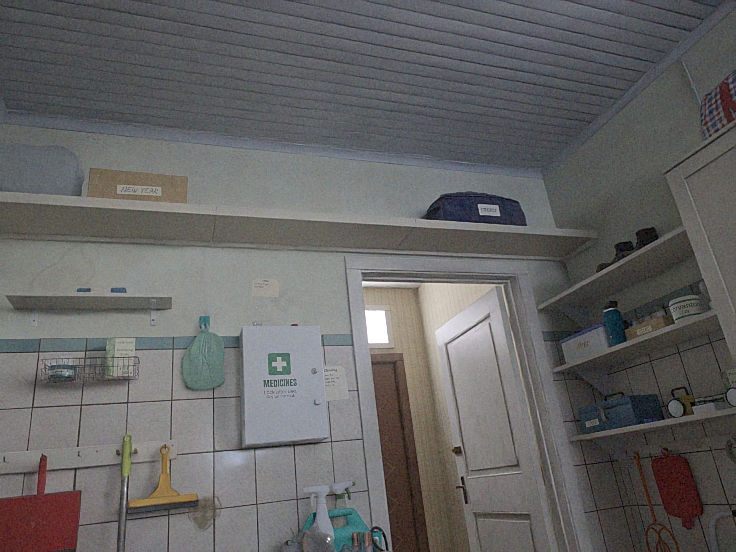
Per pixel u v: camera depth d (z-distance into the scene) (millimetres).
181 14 1897
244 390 2033
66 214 2004
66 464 1854
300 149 2688
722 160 1684
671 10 2128
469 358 3246
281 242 2424
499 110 2599
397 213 2752
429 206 2687
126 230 2166
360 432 2254
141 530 1868
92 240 2174
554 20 2109
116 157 2367
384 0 1936
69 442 1898
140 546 1850
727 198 1666
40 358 1970
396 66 2249
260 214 2176
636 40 2260
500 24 2099
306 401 2093
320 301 2423
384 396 4418
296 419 2054
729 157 1663
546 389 2622
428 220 2445
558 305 2748
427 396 4514
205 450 2032
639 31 2214
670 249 2164
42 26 1882
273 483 2066
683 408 2068
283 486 2074
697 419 1921
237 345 2224
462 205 2607
